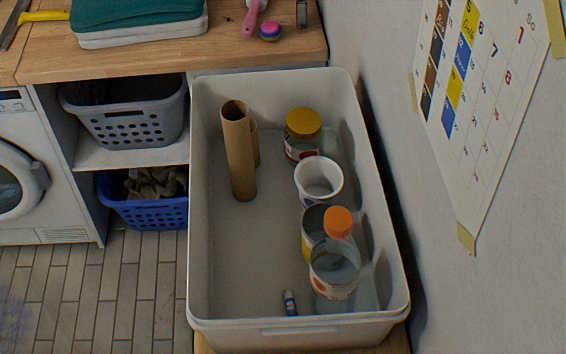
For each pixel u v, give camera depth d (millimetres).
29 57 1423
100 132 1627
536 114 367
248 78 978
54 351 1707
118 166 1670
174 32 1384
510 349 425
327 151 998
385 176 850
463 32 487
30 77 1381
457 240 543
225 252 883
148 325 1733
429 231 639
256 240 891
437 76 566
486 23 437
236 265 864
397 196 784
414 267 715
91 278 1878
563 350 350
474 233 492
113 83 1923
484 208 466
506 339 431
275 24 1322
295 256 862
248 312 808
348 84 947
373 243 817
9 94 1476
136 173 1966
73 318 1781
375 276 807
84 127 1796
